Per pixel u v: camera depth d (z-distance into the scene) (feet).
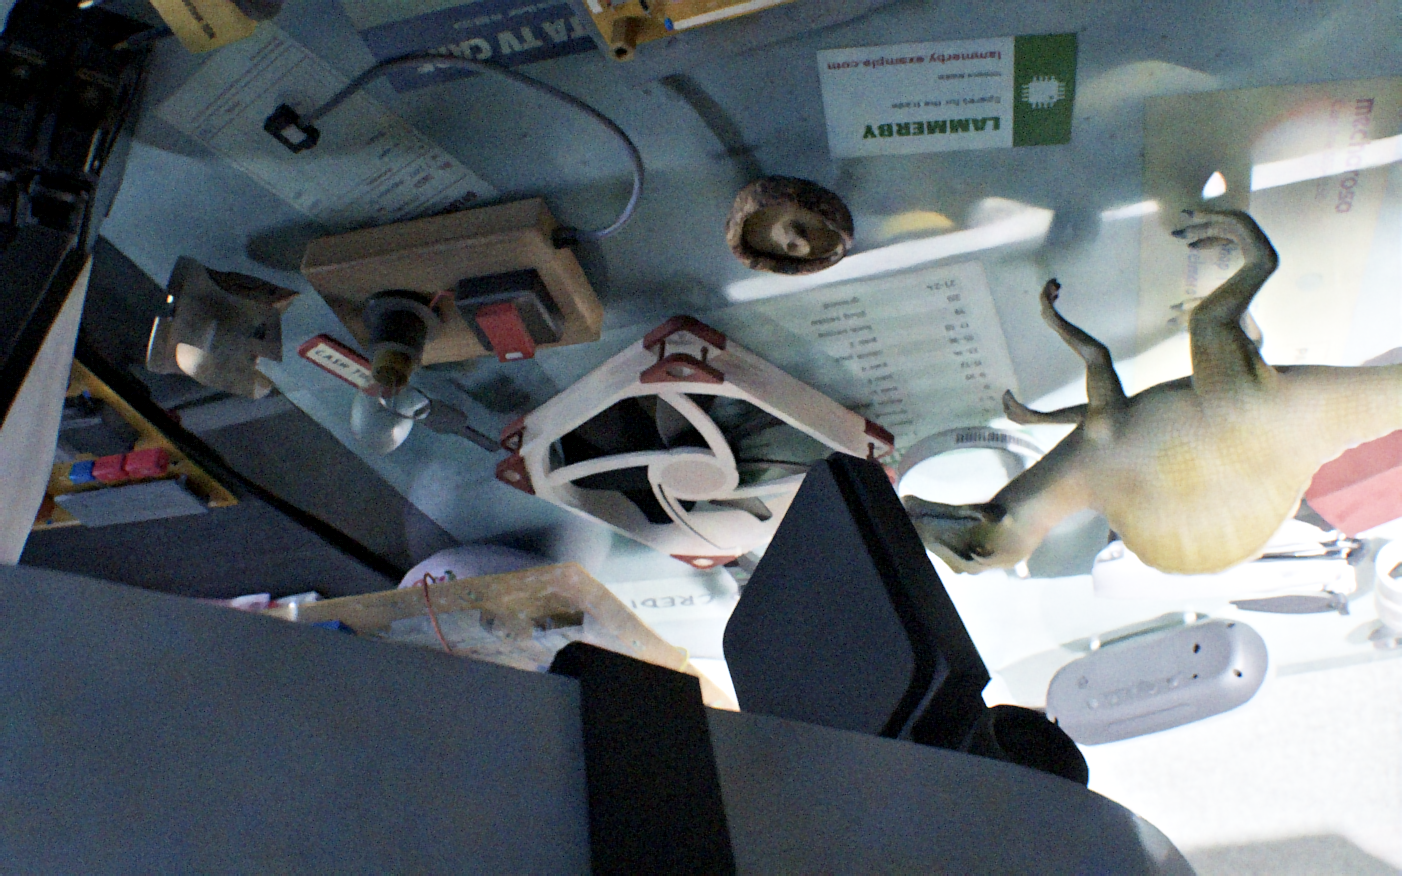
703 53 1.386
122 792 0.179
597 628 2.120
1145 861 0.276
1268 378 1.471
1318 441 1.448
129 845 0.172
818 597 0.461
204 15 1.264
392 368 1.641
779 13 1.334
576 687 0.246
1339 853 2.615
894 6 1.383
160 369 1.676
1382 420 1.402
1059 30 1.396
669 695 0.251
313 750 0.203
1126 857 0.274
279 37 1.441
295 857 0.183
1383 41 1.366
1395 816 2.603
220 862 0.177
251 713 0.204
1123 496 1.565
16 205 1.350
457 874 0.194
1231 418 1.477
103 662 0.199
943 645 0.397
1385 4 1.322
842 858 0.234
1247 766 2.802
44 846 0.166
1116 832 0.281
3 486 0.326
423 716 0.221
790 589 0.483
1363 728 2.733
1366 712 2.748
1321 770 2.726
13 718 0.181
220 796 0.187
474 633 2.110
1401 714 2.711
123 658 0.202
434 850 0.196
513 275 1.620
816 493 0.484
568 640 2.110
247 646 0.217
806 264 1.621
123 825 0.175
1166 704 2.496
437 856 0.195
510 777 0.217
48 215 1.352
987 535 1.600
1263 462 1.473
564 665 0.273
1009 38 1.409
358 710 0.215
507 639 2.207
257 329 1.678
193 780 0.187
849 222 1.560
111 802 0.177
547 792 0.218
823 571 0.463
